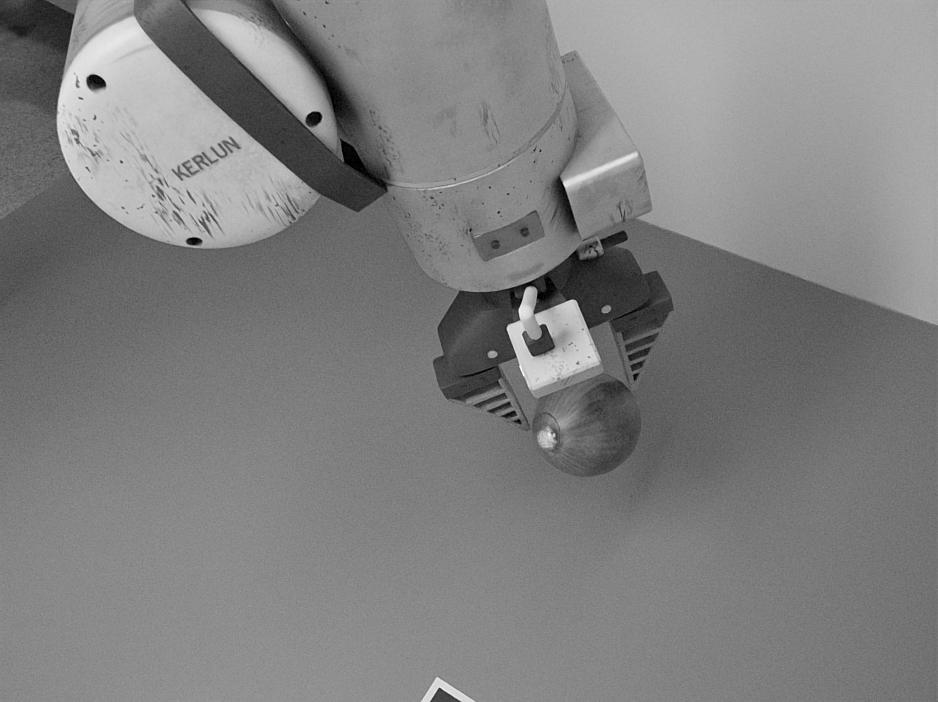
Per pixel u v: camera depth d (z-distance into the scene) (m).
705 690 0.587
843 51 0.685
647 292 0.465
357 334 0.818
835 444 0.722
